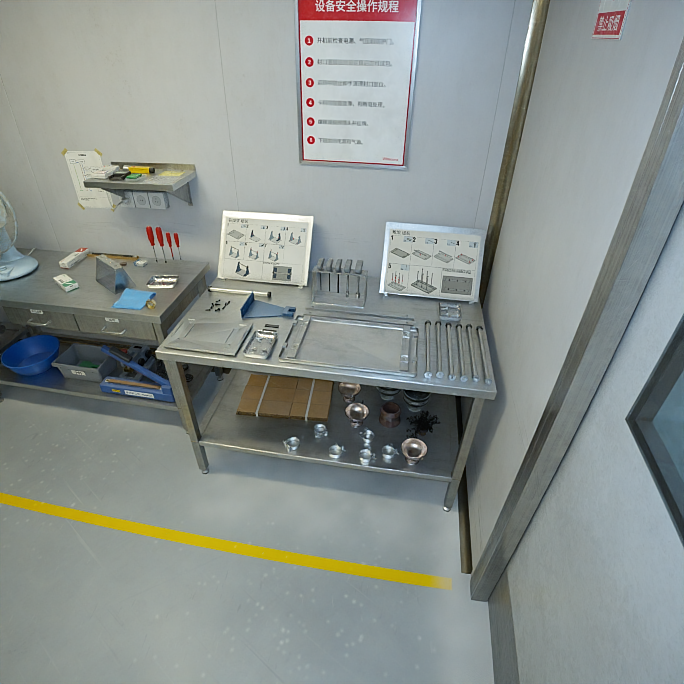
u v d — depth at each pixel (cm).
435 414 217.7
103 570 175.1
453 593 170.6
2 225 199.4
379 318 185.4
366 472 218.7
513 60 160.2
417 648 154.3
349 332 178.8
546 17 146.8
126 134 202.0
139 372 222.8
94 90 191.9
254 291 201.3
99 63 184.6
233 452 227.8
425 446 191.7
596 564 89.3
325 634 158.1
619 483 84.9
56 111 200.3
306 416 211.9
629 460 82.3
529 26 152.8
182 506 201.1
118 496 204.3
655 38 74.3
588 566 92.6
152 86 187.3
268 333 175.8
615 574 81.4
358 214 207.2
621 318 87.6
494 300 193.7
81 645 151.7
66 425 240.3
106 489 207.3
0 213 196.8
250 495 206.8
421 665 149.8
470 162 184.9
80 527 190.5
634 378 84.1
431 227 199.4
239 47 173.0
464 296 199.4
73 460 220.7
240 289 207.3
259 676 146.4
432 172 190.1
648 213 74.8
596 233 94.8
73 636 154.0
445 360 165.1
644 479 76.5
